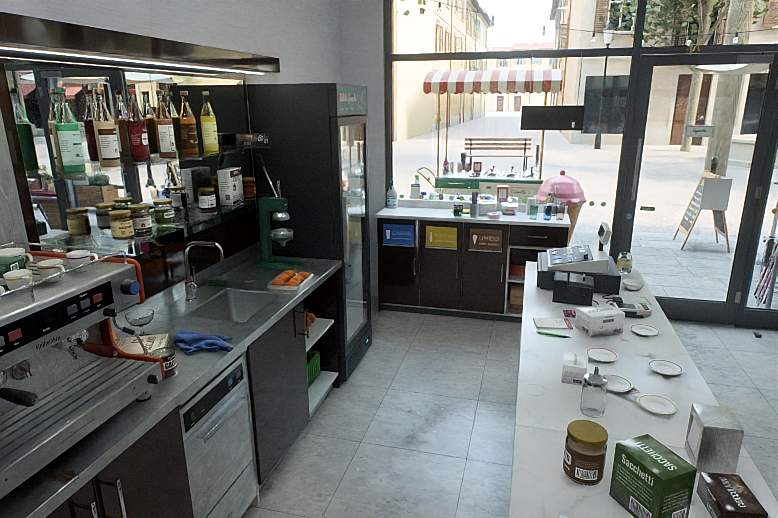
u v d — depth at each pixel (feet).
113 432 5.223
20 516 4.166
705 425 4.391
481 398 11.258
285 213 10.163
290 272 9.752
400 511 8.163
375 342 13.904
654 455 3.978
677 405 5.519
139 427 5.335
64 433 4.608
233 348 6.998
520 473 4.522
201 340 7.037
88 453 4.912
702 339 13.985
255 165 10.869
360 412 10.771
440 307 15.348
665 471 3.806
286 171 10.733
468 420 10.483
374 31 14.936
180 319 7.942
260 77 10.977
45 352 5.199
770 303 15.502
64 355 5.419
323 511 8.170
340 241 10.868
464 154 33.840
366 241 12.663
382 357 13.085
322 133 10.319
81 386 5.278
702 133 13.678
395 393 11.467
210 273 9.594
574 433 4.356
